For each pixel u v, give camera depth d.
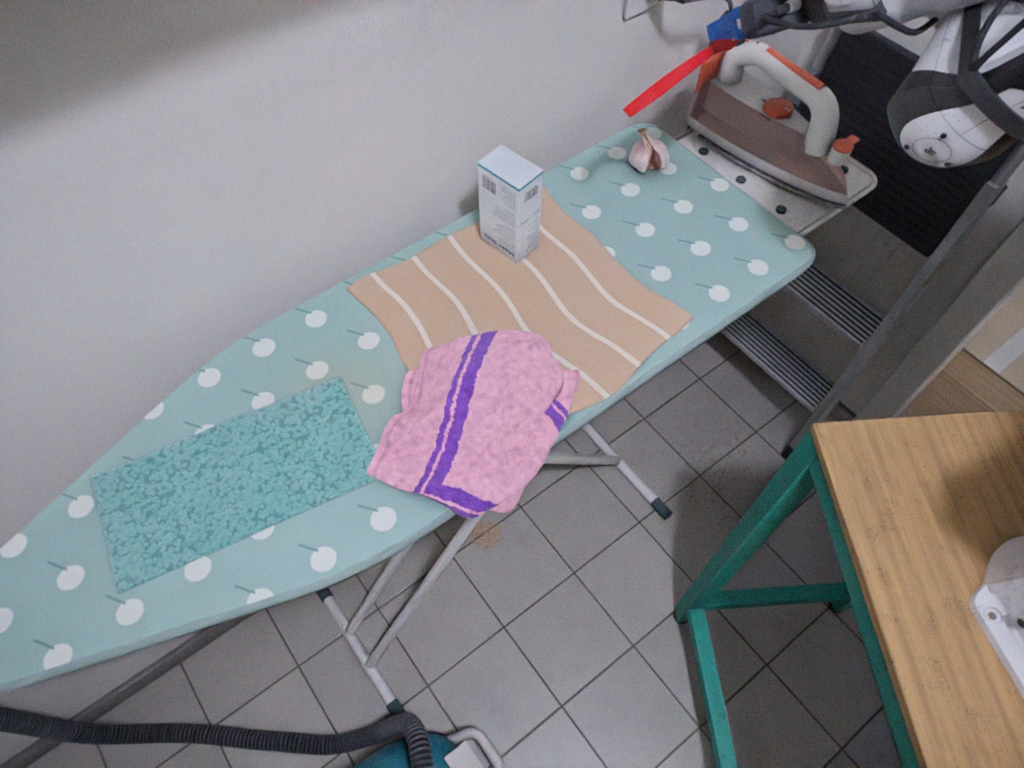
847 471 0.812
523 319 0.918
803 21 0.692
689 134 1.134
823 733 1.458
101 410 0.914
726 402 1.870
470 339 0.841
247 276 0.908
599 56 1.028
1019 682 0.687
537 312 0.924
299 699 1.500
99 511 0.781
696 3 1.079
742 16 0.702
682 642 1.554
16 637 0.715
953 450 0.824
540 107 1.026
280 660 1.541
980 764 0.657
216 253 0.853
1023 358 1.929
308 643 1.559
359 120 0.846
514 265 0.965
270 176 0.824
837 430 0.839
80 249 0.742
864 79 1.231
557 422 0.817
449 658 1.541
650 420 1.843
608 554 1.658
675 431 1.826
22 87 0.606
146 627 0.719
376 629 1.574
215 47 0.682
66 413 0.882
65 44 0.603
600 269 0.958
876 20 0.618
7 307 0.737
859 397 1.742
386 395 0.860
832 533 0.817
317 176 0.865
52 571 0.750
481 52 0.888
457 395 0.799
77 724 1.353
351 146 0.865
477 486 0.782
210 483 0.799
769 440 1.810
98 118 0.662
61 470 0.944
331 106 0.808
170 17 0.639
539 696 1.499
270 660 1.542
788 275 0.955
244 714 1.486
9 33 0.574
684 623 1.570
